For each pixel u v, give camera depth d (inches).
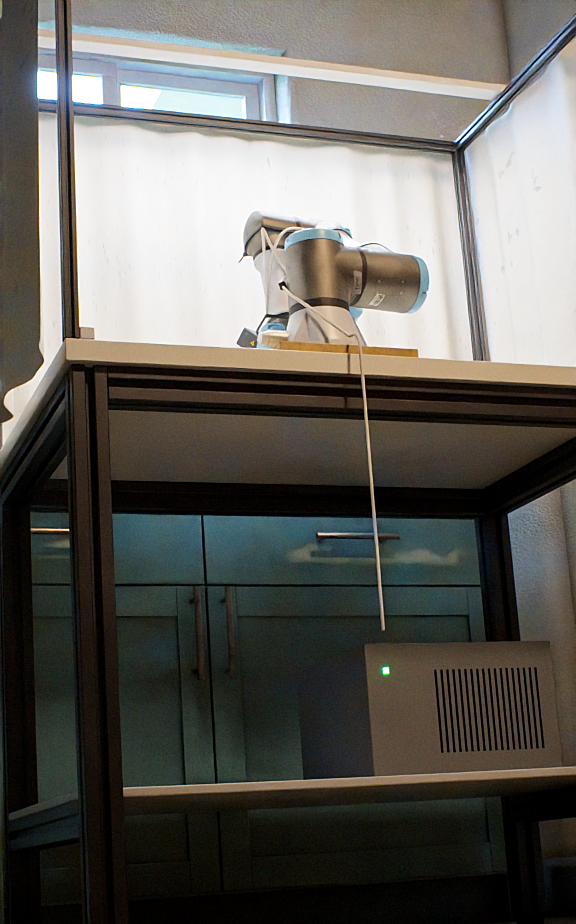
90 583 75.43
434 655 90.34
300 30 149.02
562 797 98.24
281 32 148.19
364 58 150.76
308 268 87.46
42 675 104.86
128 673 106.99
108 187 109.99
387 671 89.03
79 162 110.02
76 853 102.43
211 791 76.57
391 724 88.27
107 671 74.54
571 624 141.74
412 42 153.34
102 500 76.78
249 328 110.36
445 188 119.95
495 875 114.86
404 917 111.68
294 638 111.97
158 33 143.66
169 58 104.45
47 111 108.86
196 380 80.24
